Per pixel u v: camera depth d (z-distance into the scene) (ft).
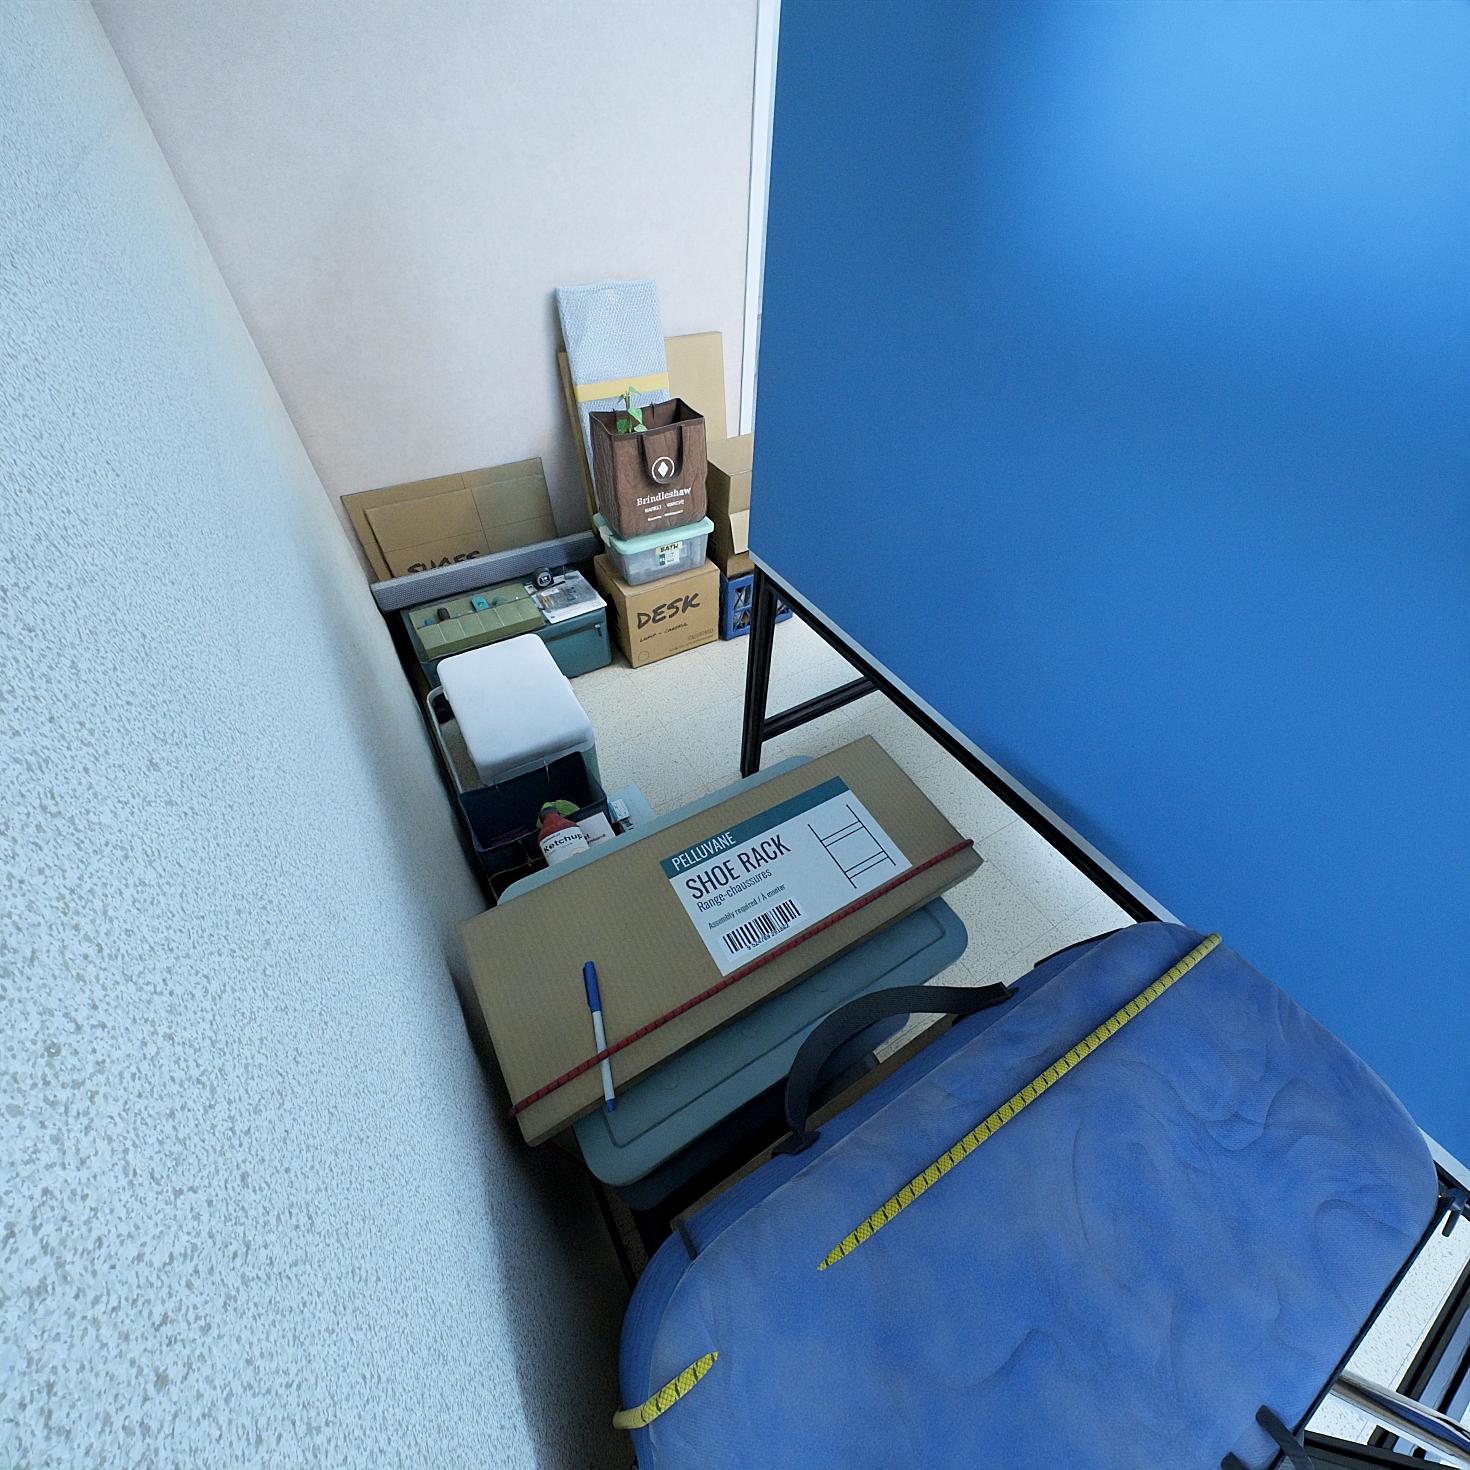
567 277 6.107
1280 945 2.290
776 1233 1.196
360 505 6.454
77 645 0.775
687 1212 1.948
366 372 5.778
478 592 7.072
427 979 1.864
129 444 1.258
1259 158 1.578
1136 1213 1.231
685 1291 1.154
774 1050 2.284
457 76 4.848
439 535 7.012
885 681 3.800
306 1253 0.719
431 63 4.735
